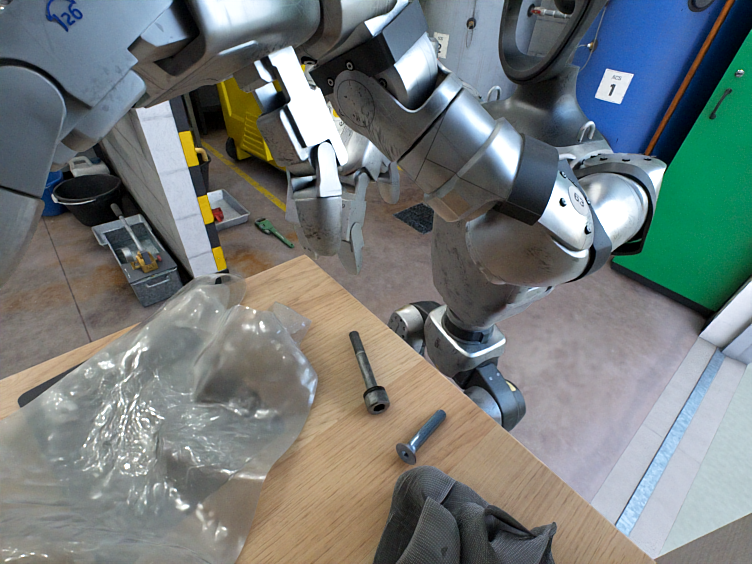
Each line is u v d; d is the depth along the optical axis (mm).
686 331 1800
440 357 687
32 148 86
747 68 1416
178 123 1360
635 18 1669
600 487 1228
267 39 133
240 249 2084
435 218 576
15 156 84
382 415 396
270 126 171
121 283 1823
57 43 87
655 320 1846
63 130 92
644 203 305
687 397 1514
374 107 202
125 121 1487
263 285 538
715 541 403
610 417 1425
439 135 204
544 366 1590
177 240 1692
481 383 659
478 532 263
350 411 397
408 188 2767
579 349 1674
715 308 1803
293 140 170
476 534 263
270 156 2524
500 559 252
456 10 2284
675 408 1472
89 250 2000
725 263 1704
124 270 1667
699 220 1713
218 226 2183
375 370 439
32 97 85
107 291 1776
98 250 2004
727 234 1657
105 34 93
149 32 102
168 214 1597
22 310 1656
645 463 1297
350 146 316
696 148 1620
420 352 845
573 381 1541
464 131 204
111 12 93
